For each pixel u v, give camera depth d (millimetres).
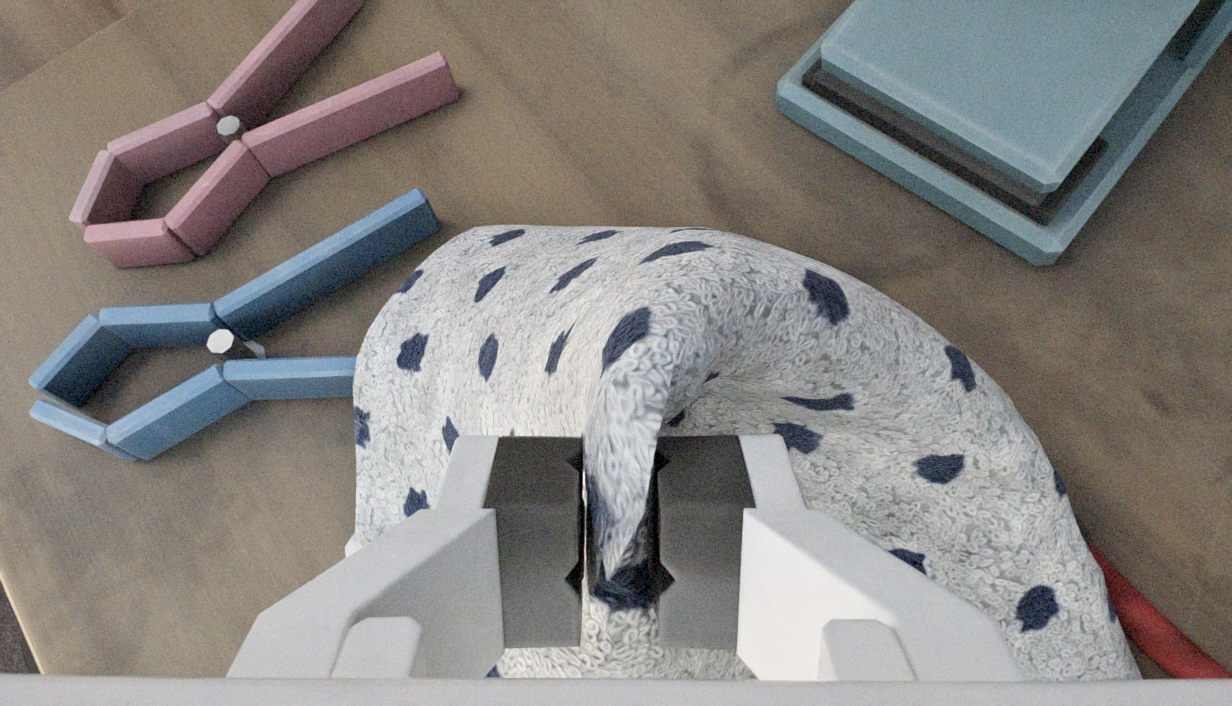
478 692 57
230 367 210
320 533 209
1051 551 159
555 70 256
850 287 129
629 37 258
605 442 98
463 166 246
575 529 91
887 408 141
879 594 75
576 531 91
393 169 248
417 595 81
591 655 105
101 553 212
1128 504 194
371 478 203
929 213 227
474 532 87
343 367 208
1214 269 213
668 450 99
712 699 56
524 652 112
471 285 192
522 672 112
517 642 97
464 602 88
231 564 208
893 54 209
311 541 208
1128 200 223
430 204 242
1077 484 197
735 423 162
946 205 221
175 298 238
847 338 125
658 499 95
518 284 175
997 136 199
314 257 220
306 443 218
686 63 252
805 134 239
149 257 238
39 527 216
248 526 211
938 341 141
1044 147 196
